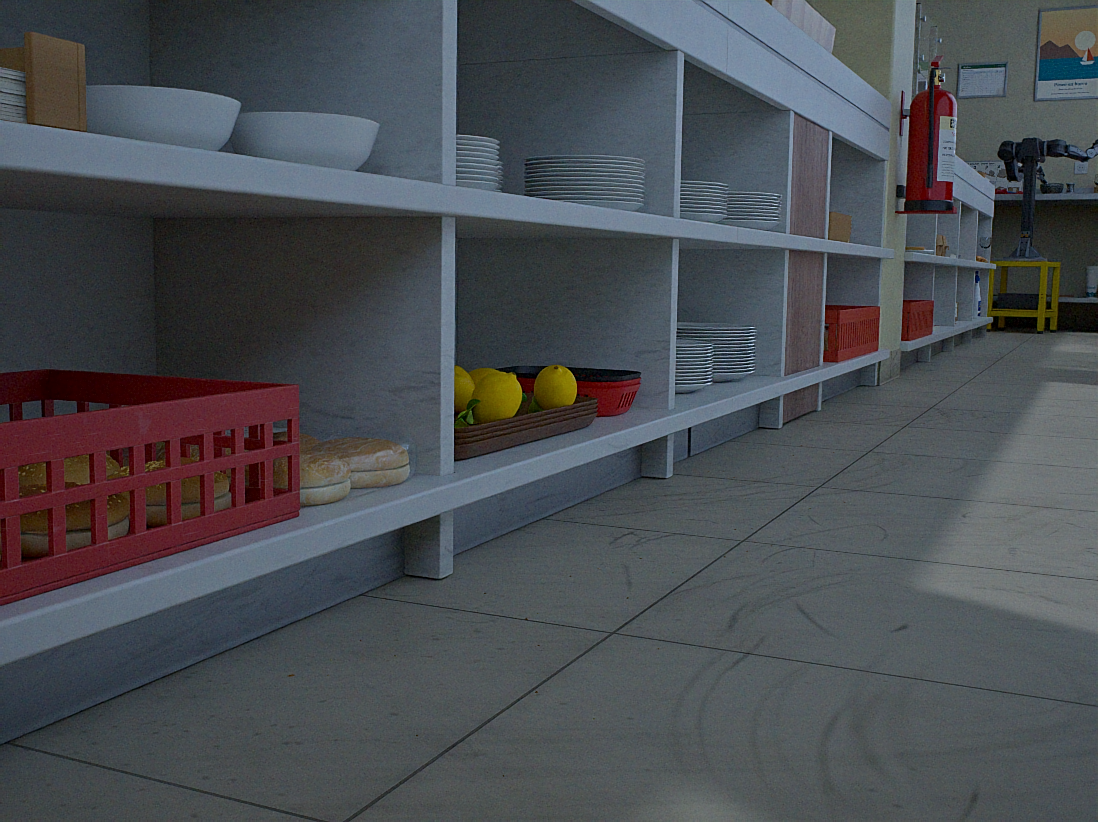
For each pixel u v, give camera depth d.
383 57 1.292
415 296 1.303
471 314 2.127
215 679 1.001
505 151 2.069
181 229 1.431
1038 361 5.046
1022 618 1.217
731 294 2.693
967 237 6.282
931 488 1.961
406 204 1.150
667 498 1.838
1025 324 8.582
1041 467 2.198
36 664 0.879
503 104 2.062
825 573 1.389
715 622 1.187
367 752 0.854
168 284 1.448
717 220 2.241
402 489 1.225
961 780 0.822
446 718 0.921
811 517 1.710
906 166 4.035
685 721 0.923
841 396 3.444
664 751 0.864
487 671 1.031
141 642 0.975
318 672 1.022
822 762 0.849
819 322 3.001
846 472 2.108
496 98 2.067
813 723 0.923
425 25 1.267
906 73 3.921
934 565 1.436
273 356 1.391
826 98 2.886
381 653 1.075
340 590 1.230
